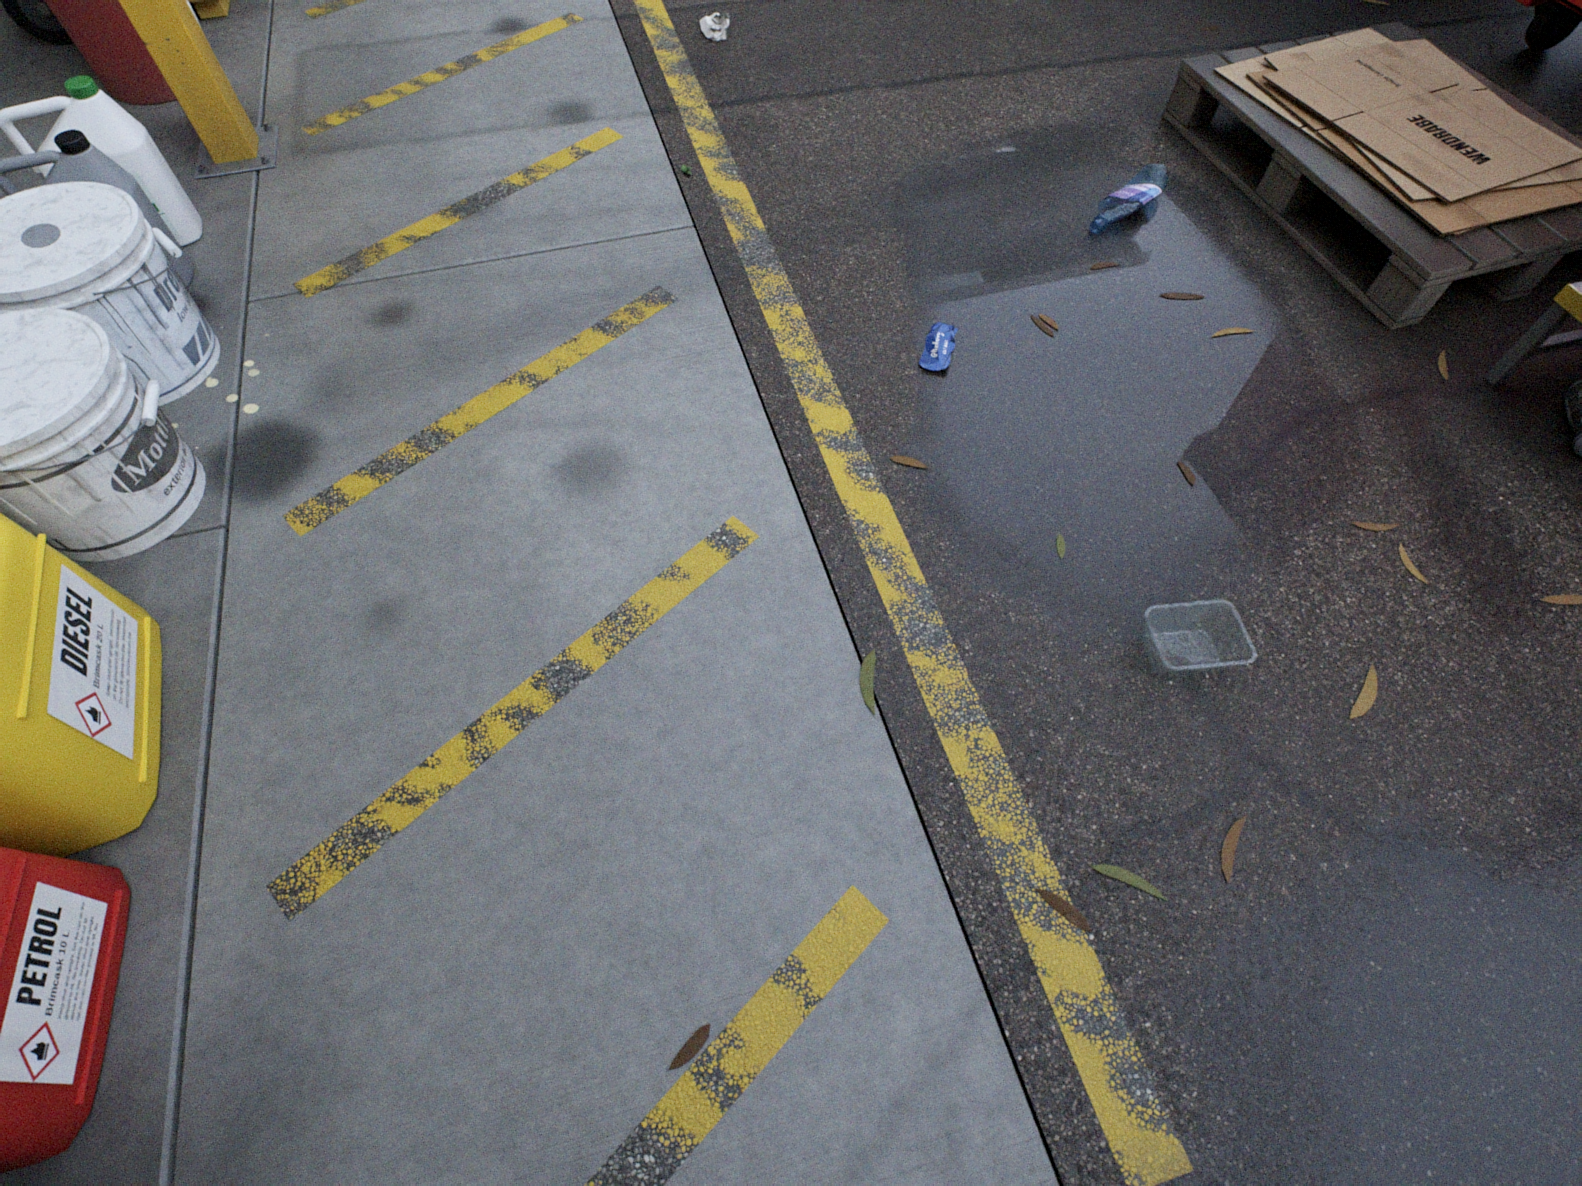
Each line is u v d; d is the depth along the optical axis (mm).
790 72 2091
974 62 2122
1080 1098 907
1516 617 1239
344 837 1057
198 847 1059
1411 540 1314
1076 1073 920
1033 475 1384
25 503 1150
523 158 1881
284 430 1432
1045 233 1738
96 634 1055
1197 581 1271
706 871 1036
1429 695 1169
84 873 958
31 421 1085
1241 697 1167
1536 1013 954
